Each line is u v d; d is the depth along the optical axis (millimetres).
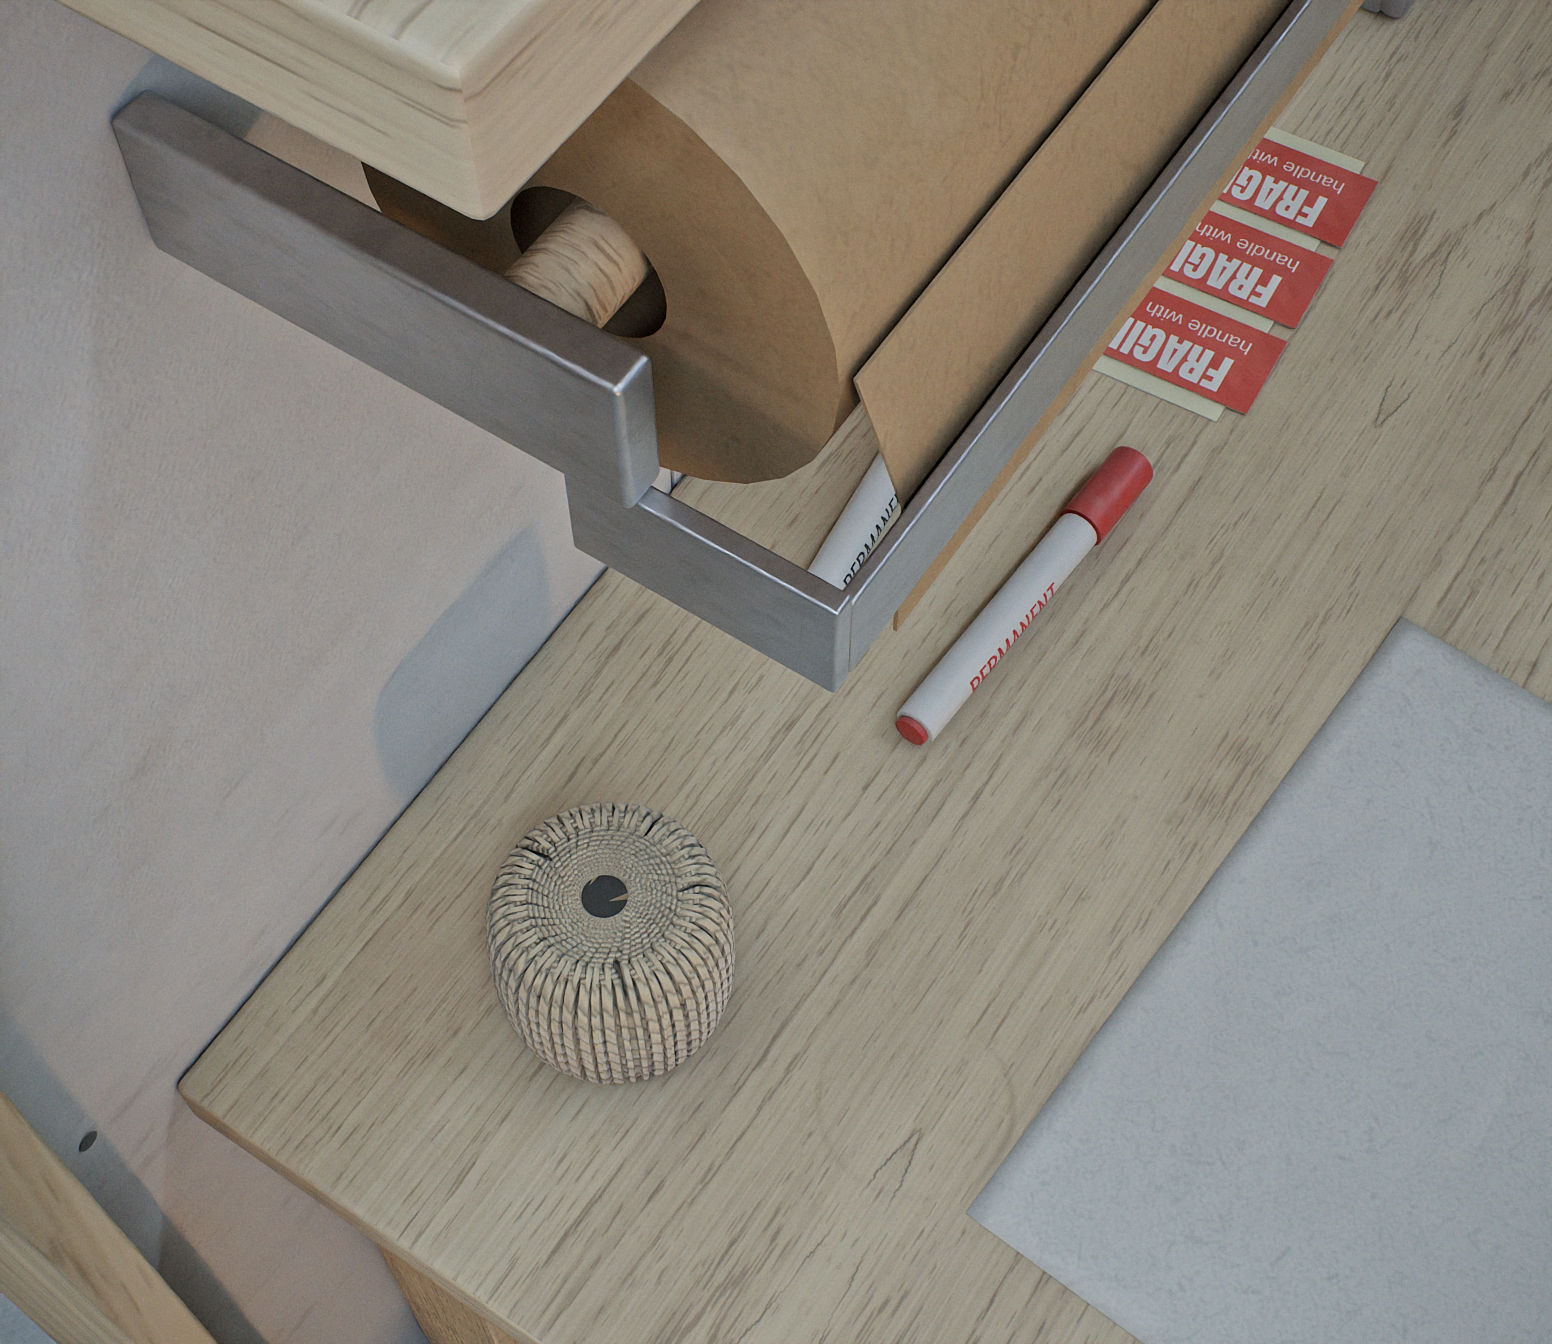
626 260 454
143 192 471
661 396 483
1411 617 790
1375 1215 679
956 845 745
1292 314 860
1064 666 781
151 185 466
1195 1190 683
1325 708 771
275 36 196
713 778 759
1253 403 840
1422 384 844
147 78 462
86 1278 587
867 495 800
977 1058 706
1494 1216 678
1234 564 803
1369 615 791
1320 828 747
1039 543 793
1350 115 917
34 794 556
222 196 451
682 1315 665
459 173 195
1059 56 466
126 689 570
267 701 637
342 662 666
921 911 733
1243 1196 682
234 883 675
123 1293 613
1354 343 855
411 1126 696
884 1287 669
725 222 421
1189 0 502
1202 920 730
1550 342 854
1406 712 770
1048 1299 667
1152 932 728
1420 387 843
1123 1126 694
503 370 437
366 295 447
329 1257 913
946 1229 678
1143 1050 707
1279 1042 708
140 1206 730
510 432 455
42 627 525
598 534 474
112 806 592
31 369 475
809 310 426
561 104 201
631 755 764
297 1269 887
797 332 434
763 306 435
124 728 578
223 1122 699
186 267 505
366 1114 698
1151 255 518
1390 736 765
